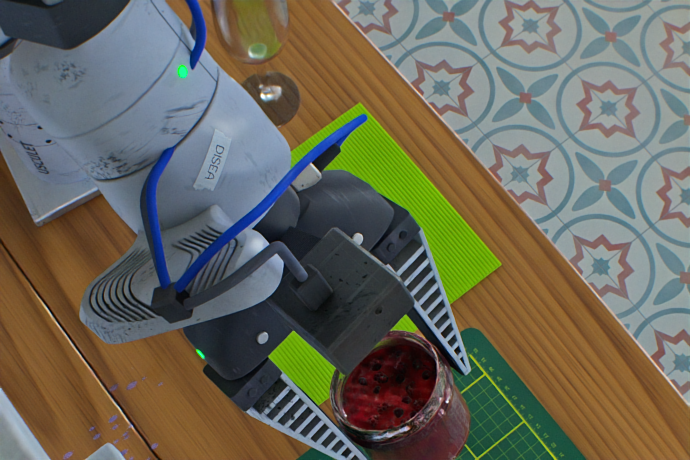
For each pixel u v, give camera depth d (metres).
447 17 2.032
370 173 1.045
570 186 1.952
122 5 0.424
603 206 1.942
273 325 0.550
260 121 0.497
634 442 0.985
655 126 1.970
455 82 2.003
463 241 1.027
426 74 2.009
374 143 1.051
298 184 0.544
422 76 2.008
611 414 0.991
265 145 0.496
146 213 0.461
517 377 0.999
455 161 1.047
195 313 0.478
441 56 2.015
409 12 2.038
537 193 1.951
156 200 0.483
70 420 1.010
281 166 0.505
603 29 2.016
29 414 1.013
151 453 1.001
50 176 1.029
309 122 1.062
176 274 0.474
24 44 0.456
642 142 1.965
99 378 1.030
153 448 1.001
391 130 1.057
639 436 0.986
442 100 1.996
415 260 0.595
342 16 1.085
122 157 0.466
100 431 1.007
